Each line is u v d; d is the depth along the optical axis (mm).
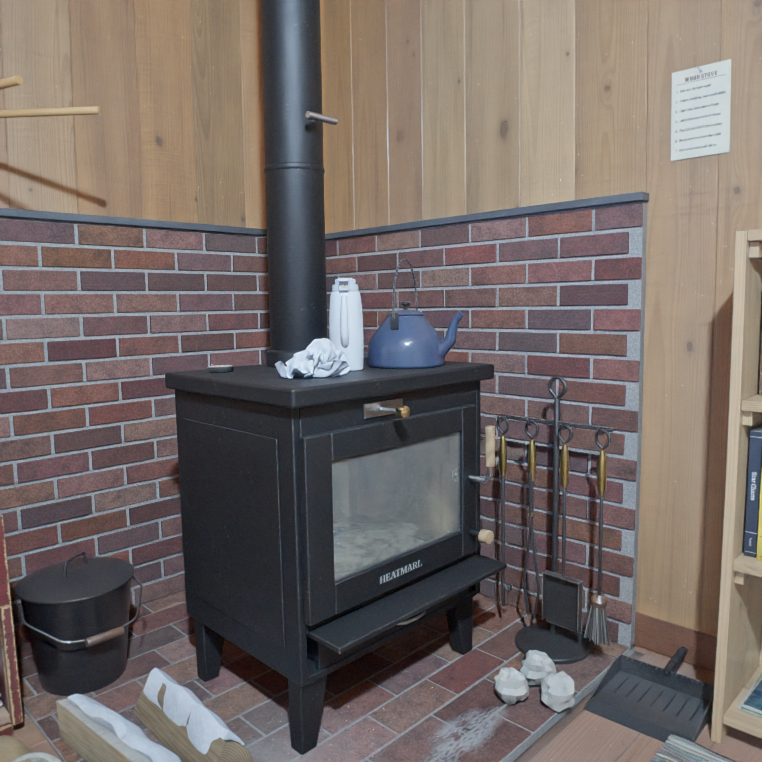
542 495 1943
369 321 2399
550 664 1612
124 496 2035
